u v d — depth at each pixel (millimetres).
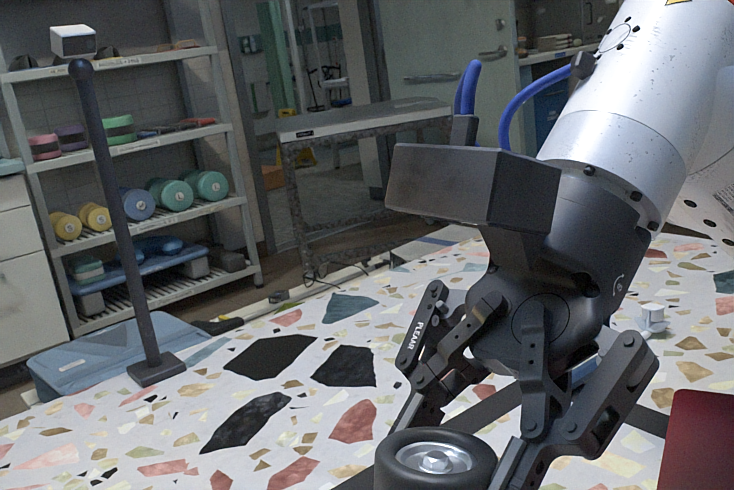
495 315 362
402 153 324
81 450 733
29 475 700
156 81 3604
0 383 2831
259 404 774
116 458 708
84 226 3332
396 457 335
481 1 3753
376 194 5183
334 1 6019
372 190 5207
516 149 3865
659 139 359
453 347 364
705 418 513
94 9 3369
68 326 3082
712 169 401
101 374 1483
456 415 694
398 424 364
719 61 381
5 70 2735
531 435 314
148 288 3485
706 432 502
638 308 874
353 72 4981
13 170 2661
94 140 800
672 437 505
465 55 3945
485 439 647
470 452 342
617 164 353
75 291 3080
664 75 370
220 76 3310
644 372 316
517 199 292
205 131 3298
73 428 782
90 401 842
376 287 1084
